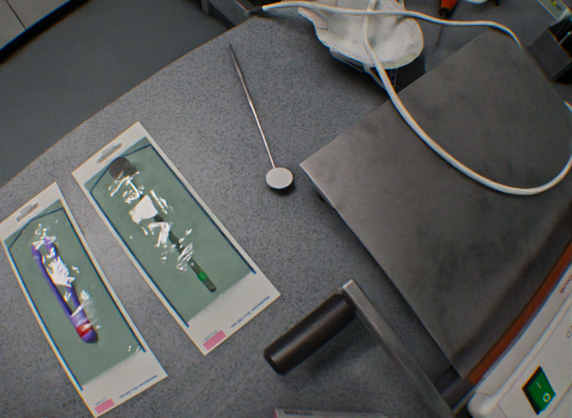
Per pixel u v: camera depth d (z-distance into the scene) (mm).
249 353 355
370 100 417
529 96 369
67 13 1566
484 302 314
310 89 420
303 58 430
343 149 348
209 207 388
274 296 366
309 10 409
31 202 387
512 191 333
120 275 372
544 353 228
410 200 337
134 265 374
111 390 343
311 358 354
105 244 379
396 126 354
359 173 343
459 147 350
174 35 1515
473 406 236
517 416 217
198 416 340
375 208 335
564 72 439
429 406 270
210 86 420
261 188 392
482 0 450
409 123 349
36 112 1436
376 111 358
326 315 280
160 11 1551
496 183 335
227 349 356
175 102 415
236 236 381
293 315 364
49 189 390
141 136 404
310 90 419
